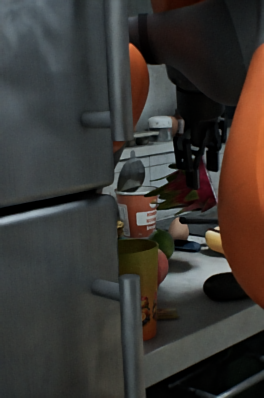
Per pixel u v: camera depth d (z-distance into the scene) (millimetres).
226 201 498
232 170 497
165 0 993
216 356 1055
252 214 470
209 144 1199
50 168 709
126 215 1535
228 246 499
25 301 702
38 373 722
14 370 700
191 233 1555
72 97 721
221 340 1026
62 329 740
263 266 468
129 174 1549
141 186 1605
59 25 700
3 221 677
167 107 1930
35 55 683
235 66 827
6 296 685
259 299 494
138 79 834
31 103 685
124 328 733
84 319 761
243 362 1107
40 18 683
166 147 1754
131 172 1553
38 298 713
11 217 685
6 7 655
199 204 1200
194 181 1157
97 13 734
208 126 1144
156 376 931
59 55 704
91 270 762
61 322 738
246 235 475
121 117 692
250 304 1087
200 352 993
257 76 519
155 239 1322
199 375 1029
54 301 729
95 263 765
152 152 1719
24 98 678
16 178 680
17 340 699
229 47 821
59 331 737
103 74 748
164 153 1759
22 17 668
